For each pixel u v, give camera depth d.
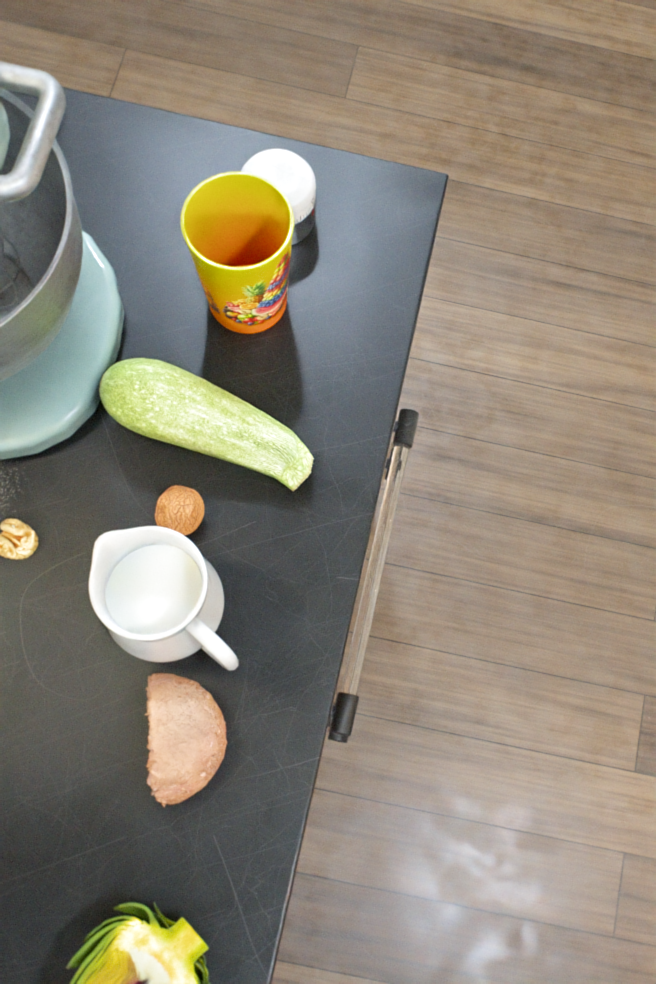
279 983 1.566
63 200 0.767
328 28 2.075
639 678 1.750
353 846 1.632
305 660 0.801
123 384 0.785
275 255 0.760
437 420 1.853
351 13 2.091
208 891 0.747
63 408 0.807
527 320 1.927
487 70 2.080
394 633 1.735
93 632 0.793
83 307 0.833
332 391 0.868
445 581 1.769
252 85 2.021
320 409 0.862
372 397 0.869
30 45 2.001
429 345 1.894
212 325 0.875
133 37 2.028
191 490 0.807
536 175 2.019
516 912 1.625
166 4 2.057
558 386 1.893
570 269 1.966
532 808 1.673
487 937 1.611
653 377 1.916
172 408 0.788
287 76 2.034
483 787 1.676
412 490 1.810
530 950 1.611
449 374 1.881
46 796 0.756
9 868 0.740
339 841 1.632
